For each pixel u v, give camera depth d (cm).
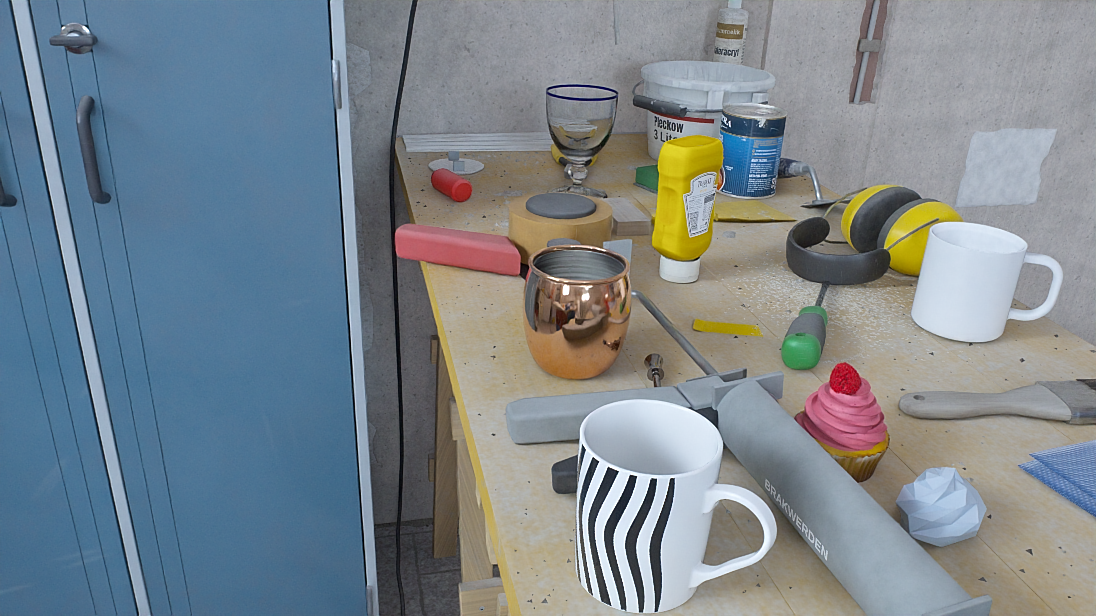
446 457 151.5
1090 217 185.0
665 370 74.2
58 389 98.0
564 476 56.2
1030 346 81.4
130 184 90.6
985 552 54.2
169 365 99.9
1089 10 164.0
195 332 98.9
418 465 173.9
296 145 92.9
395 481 174.2
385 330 160.0
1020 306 90.0
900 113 163.9
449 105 145.5
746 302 87.9
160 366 99.7
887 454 63.9
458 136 144.0
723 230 107.7
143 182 90.8
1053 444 66.0
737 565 46.0
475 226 105.2
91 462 102.6
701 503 46.0
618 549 46.6
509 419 62.3
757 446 56.6
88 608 110.9
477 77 144.6
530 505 56.7
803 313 80.1
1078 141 176.1
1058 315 194.6
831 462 52.5
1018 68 165.7
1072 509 58.6
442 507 160.0
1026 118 170.9
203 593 114.0
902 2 154.6
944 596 42.5
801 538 54.8
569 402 63.0
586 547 48.4
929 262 81.3
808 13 151.5
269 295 99.1
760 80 136.6
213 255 95.7
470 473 124.0
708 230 91.1
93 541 107.1
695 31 149.9
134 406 101.0
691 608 48.9
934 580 43.4
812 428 60.1
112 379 99.0
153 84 87.1
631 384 71.8
